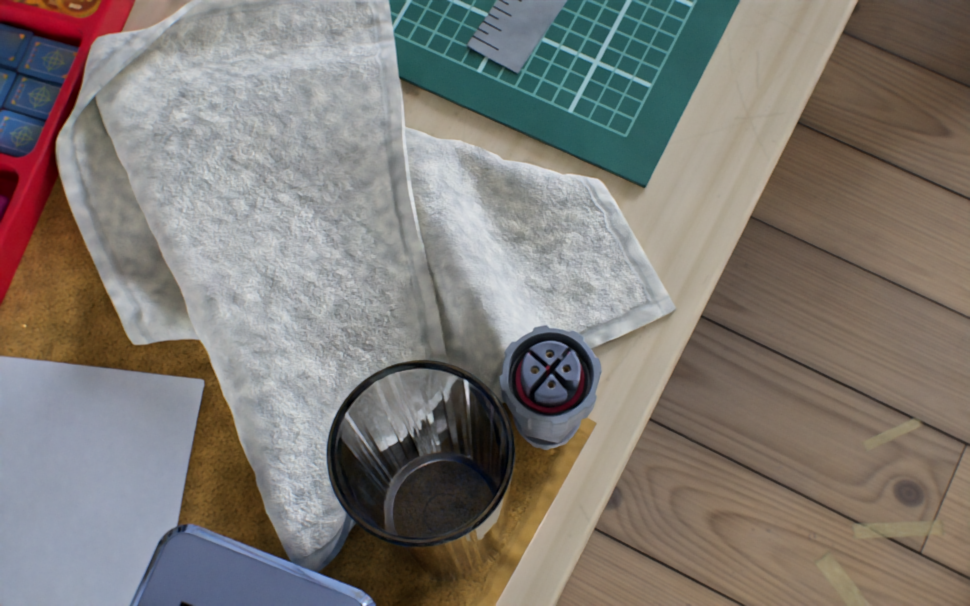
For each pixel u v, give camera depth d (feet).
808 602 4.664
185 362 1.975
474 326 1.904
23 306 2.009
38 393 1.964
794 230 5.098
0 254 1.969
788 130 2.083
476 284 1.916
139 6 2.183
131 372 1.970
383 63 2.071
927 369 4.913
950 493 4.768
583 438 1.922
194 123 2.043
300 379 1.929
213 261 1.957
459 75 2.116
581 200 2.027
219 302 1.924
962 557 4.697
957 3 5.382
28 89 2.106
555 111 2.091
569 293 1.996
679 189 2.055
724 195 2.049
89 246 2.019
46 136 2.020
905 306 4.990
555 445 1.872
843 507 4.764
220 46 2.142
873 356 4.934
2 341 1.993
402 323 1.962
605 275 2.004
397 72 2.066
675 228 2.035
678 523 4.763
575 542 1.891
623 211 2.046
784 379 4.916
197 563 1.376
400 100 2.056
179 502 1.907
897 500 4.766
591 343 1.970
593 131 2.079
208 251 1.966
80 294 2.013
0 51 2.123
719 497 4.788
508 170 2.030
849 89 5.276
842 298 5.007
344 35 2.132
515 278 1.996
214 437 1.938
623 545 4.744
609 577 4.711
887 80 5.284
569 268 2.007
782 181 5.162
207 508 1.906
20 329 1.998
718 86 2.107
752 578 4.695
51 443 1.941
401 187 2.001
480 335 1.896
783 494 4.784
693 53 2.116
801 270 5.047
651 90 2.098
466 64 2.121
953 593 4.660
